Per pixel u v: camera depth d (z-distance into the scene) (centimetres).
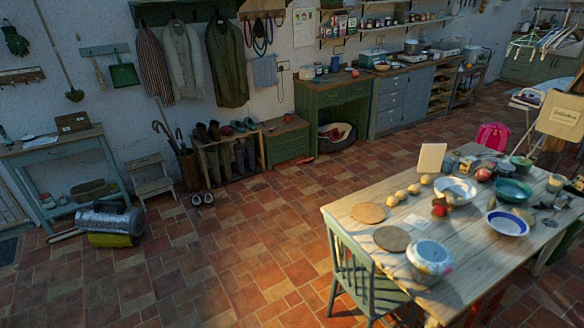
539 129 224.8
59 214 274.0
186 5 272.6
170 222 291.3
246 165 360.2
